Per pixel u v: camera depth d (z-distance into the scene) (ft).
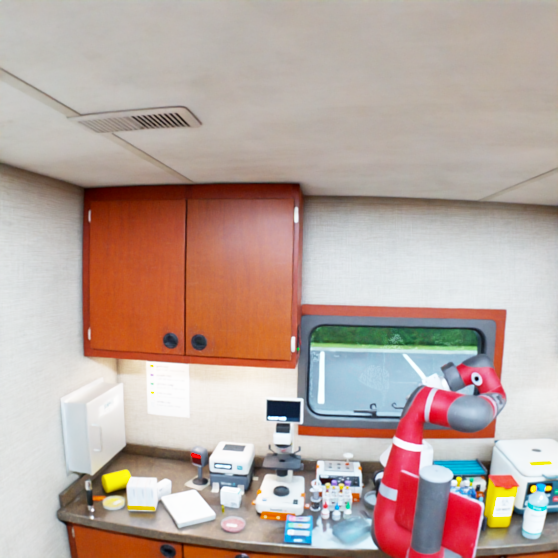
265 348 5.460
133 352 5.734
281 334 5.428
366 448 6.499
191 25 1.665
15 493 4.200
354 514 5.281
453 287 6.219
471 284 6.186
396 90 2.320
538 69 1.831
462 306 6.219
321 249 6.404
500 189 5.070
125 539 4.974
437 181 4.879
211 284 5.489
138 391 6.855
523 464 5.084
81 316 5.776
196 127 3.054
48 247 4.953
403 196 6.115
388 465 3.978
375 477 5.936
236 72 2.162
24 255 4.496
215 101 2.596
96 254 5.643
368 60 1.967
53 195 4.990
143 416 6.873
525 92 2.131
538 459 5.185
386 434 6.434
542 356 6.114
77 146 3.560
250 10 1.554
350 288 6.390
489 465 6.232
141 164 4.366
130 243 5.580
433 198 6.142
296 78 2.230
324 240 6.392
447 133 3.043
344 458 6.546
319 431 6.545
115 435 6.018
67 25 1.581
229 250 5.439
